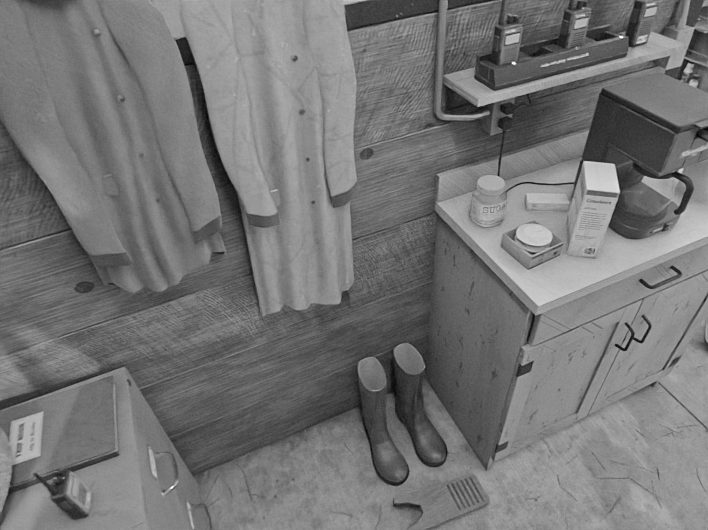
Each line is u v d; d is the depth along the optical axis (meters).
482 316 1.446
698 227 1.317
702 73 2.736
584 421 1.903
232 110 0.957
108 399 1.222
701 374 2.018
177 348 1.417
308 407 1.865
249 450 1.882
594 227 1.195
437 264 1.619
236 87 0.934
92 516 1.043
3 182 0.966
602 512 1.662
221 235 1.245
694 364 2.054
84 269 1.150
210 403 1.623
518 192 1.475
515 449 1.716
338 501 1.743
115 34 0.816
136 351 1.363
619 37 1.213
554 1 1.219
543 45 1.201
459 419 1.871
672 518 1.633
